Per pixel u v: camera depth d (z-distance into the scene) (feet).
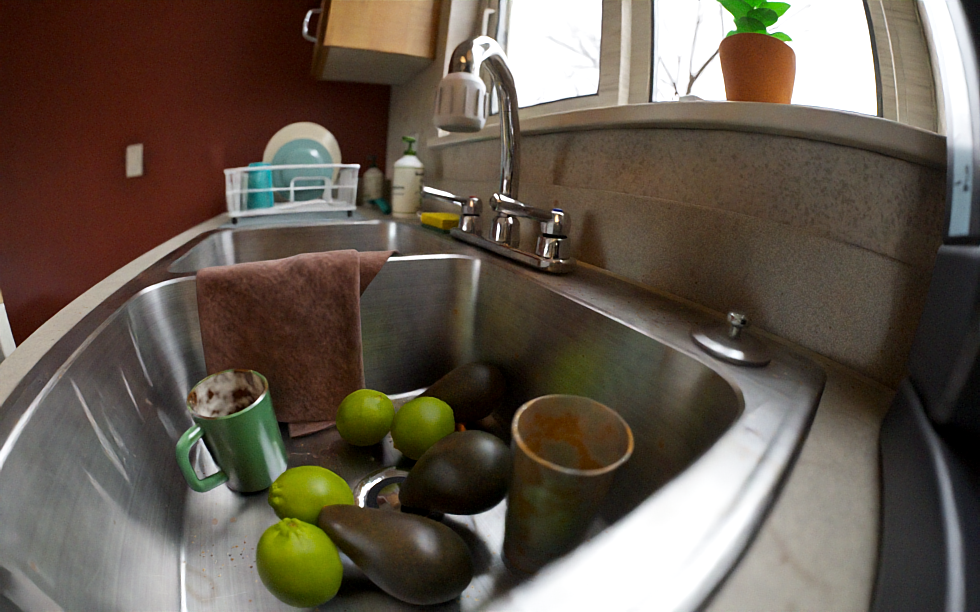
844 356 0.582
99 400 0.401
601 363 0.882
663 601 0.184
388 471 0.995
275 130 3.318
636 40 1.437
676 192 1.071
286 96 3.230
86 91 1.550
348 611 0.530
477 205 1.695
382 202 2.870
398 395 1.403
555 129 1.452
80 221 2.079
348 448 1.069
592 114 1.220
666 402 0.710
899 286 0.433
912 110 0.387
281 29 2.828
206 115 2.759
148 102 2.227
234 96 2.872
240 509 0.715
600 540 0.265
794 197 0.715
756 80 0.703
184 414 0.849
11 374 0.190
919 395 0.217
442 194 1.612
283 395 1.088
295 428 1.087
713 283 0.938
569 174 1.517
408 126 3.367
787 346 0.726
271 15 2.672
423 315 1.381
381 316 1.285
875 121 0.394
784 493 0.283
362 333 1.260
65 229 1.937
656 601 0.186
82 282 2.273
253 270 0.981
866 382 0.513
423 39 2.500
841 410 0.427
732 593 0.182
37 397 0.201
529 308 1.139
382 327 1.298
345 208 2.388
